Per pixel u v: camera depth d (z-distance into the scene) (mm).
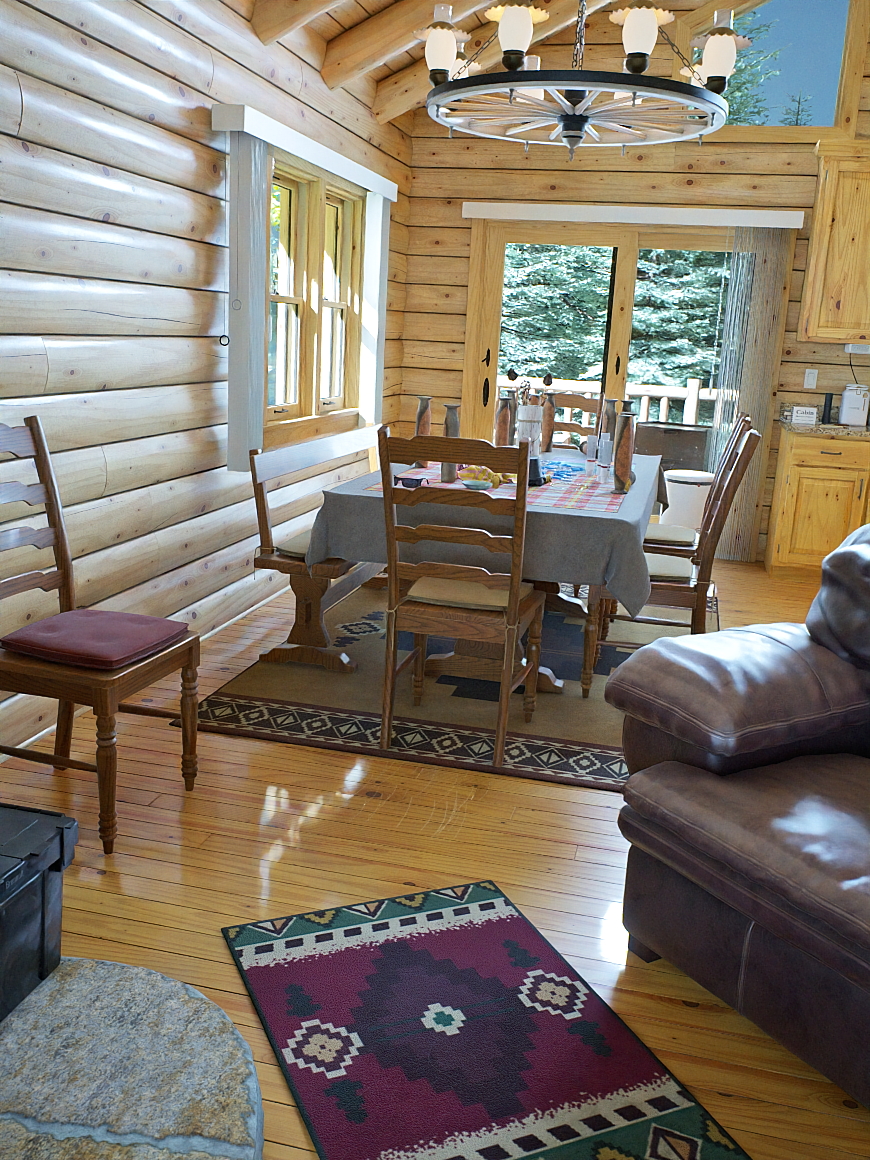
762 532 6775
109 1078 1838
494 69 6549
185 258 3975
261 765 3281
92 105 3306
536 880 2682
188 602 4336
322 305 5409
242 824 2892
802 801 2066
